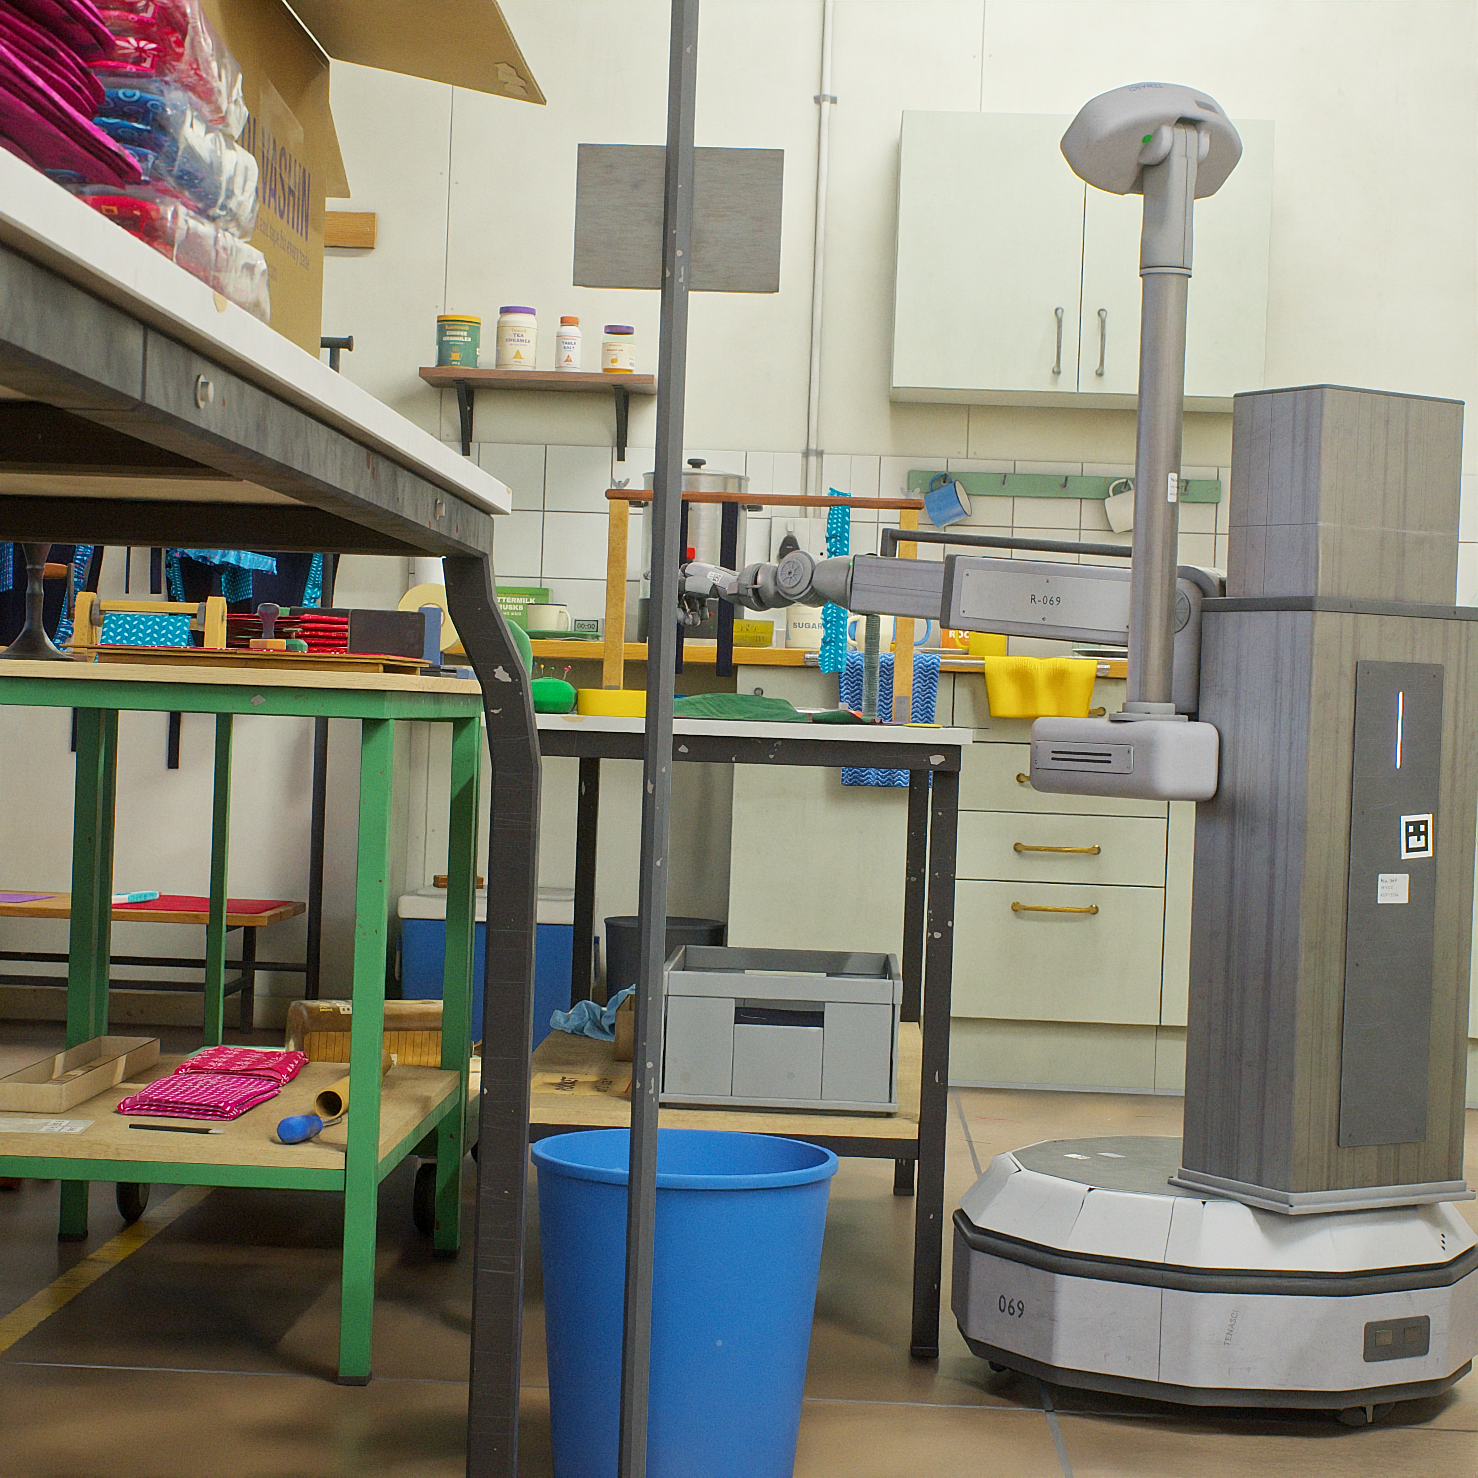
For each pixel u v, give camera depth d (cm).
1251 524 326.4
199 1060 383.6
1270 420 324.2
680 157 249.0
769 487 656.1
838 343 656.1
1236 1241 316.9
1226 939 324.6
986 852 599.4
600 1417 273.9
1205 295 622.6
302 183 185.1
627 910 659.0
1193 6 652.4
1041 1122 556.6
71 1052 381.6
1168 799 323.5
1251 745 322.0
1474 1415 331.2
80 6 113.6
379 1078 326.2
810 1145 290.8
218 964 492.9
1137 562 329.6
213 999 492.9
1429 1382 323.4
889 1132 350.9
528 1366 337.7
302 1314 361.3
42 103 109.9
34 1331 346.7
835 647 467.3
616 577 468.1
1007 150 624.0
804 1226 276.2
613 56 657.6
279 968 632.1
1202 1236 317.0
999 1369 340.6
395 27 177.8
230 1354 338.3
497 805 233.3
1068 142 328.8
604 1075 385.1
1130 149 327.9
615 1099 362.7
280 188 178.3
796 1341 277.9
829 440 656.4
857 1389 332.3
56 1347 338.8
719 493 468.3
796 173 656.2
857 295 655.9
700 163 251.1
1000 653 608.1
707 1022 355.1
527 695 233.5
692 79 249.3
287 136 179.8
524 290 658.8
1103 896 598.5
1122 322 623.3
